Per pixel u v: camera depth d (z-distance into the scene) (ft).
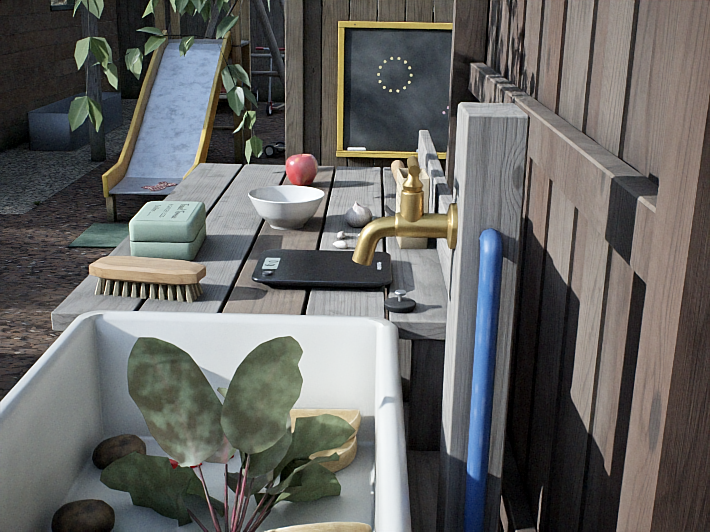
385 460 2.872
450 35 14.195
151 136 18.317
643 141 3.246
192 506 3.702
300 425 3.564
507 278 2.879
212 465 4.020
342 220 5.908
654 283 2.225
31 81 25.167
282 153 23.905
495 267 2.776
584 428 4.019
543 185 5.101
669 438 2.136
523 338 5.749
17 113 24.226
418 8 14.116
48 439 3.515
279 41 33.696
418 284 4.664
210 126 18.385
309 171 6.796
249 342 4.084
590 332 3.951
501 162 2.765
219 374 4.135
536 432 5.241
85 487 3.825
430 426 4.354
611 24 3.720
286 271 4.640
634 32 3.431
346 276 4.579
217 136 26.360
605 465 3.655
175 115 18.771
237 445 3.142
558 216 4.677
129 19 33.563
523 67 5.989
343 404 4.171
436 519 3.474
